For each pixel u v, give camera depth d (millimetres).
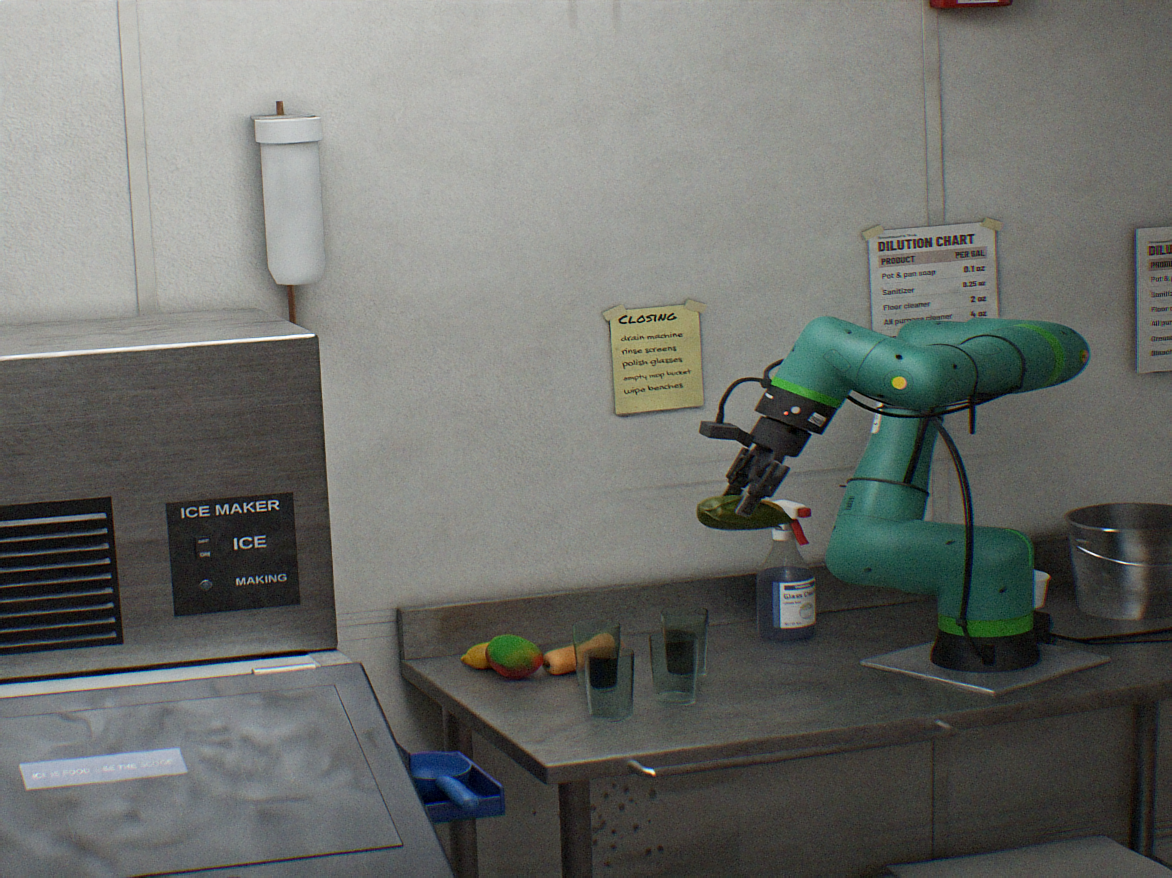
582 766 3639
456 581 4225
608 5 4174
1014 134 4400
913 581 4011
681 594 4307
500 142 4153
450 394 4183
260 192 4058
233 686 3630
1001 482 4477
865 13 4297
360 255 4114
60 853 3341
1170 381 4546
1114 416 4523
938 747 4509
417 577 4206
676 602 4307
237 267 4062
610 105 4195
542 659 4062
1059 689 3876
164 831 3393
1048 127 4416
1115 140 4455
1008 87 4386
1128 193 4475
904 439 4135
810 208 4313
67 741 3505
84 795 3429
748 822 4429
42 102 3949
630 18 4187
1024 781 4571
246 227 4058
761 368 4325
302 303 4098
